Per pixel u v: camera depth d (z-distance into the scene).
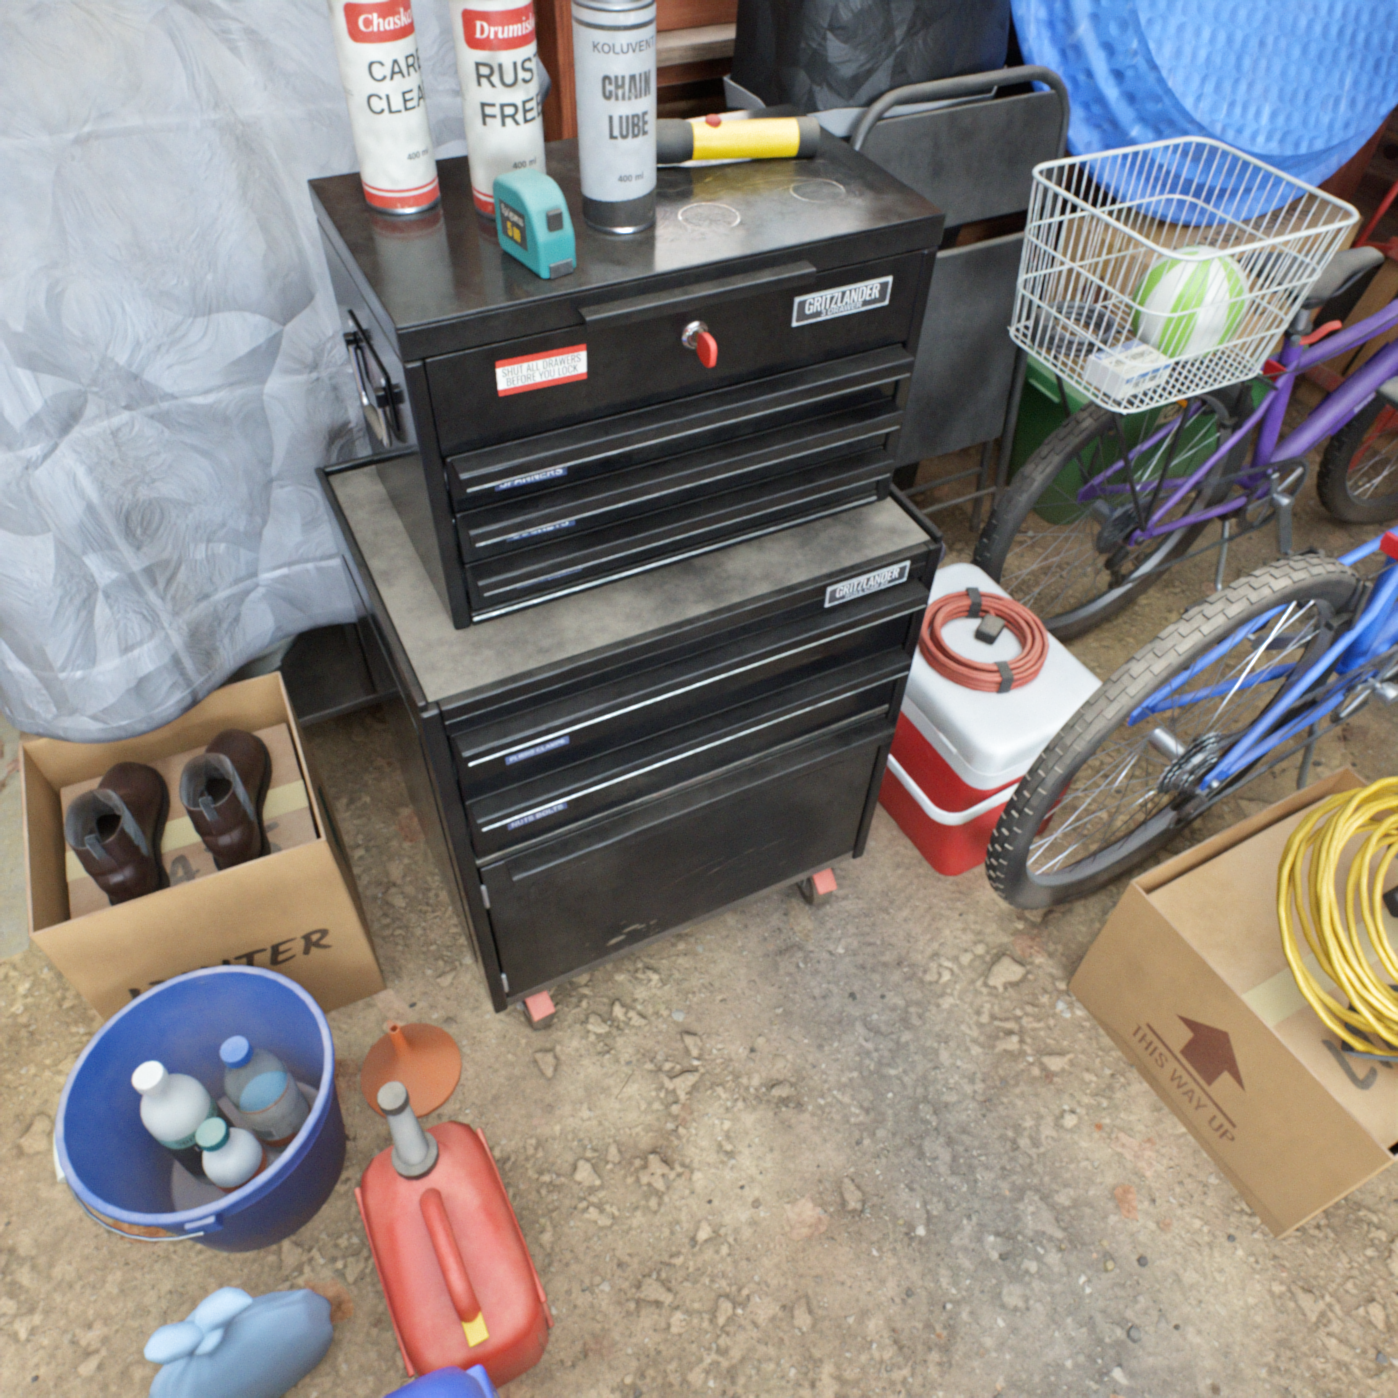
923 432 1.997
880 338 1.056
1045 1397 1.289
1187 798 1.560
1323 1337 1.339
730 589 1.122
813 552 1.166
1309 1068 1.259
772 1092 1.522
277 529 1.384
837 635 1.169
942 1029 1.595
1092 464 1.899
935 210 0.988
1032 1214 1.427
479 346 0.867
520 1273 1.203
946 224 1.779
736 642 1.136
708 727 1.199
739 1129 1.485
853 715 1.354
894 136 1.640
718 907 1.549
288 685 1.812
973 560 1.819
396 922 1.683
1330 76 1.866
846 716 1.348
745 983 1.634
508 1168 1.439
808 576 1.139
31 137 1.067
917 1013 1.612
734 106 1.706
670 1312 1.333
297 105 1.155
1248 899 1.467
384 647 1.122
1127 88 1.811
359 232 0.922
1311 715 1.605
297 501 1.365
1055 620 2.071
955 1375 1.300
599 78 0.845
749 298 0.952
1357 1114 1.272
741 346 0.985
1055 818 1.860
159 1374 1.134
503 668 1.035
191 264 1.129
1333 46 1.847
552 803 1.141
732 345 0.979
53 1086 1.495
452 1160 1.264
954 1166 1.465
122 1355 1.284
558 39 1.712
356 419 1.310
